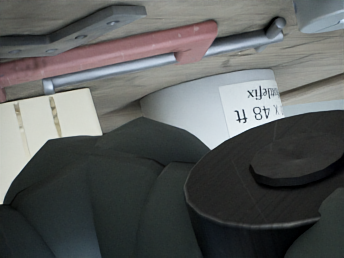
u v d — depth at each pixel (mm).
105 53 427
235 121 627
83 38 389
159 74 570
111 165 69
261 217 56
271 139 65
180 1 385
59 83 472
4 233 65
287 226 55
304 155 61
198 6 402
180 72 582
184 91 629
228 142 67
